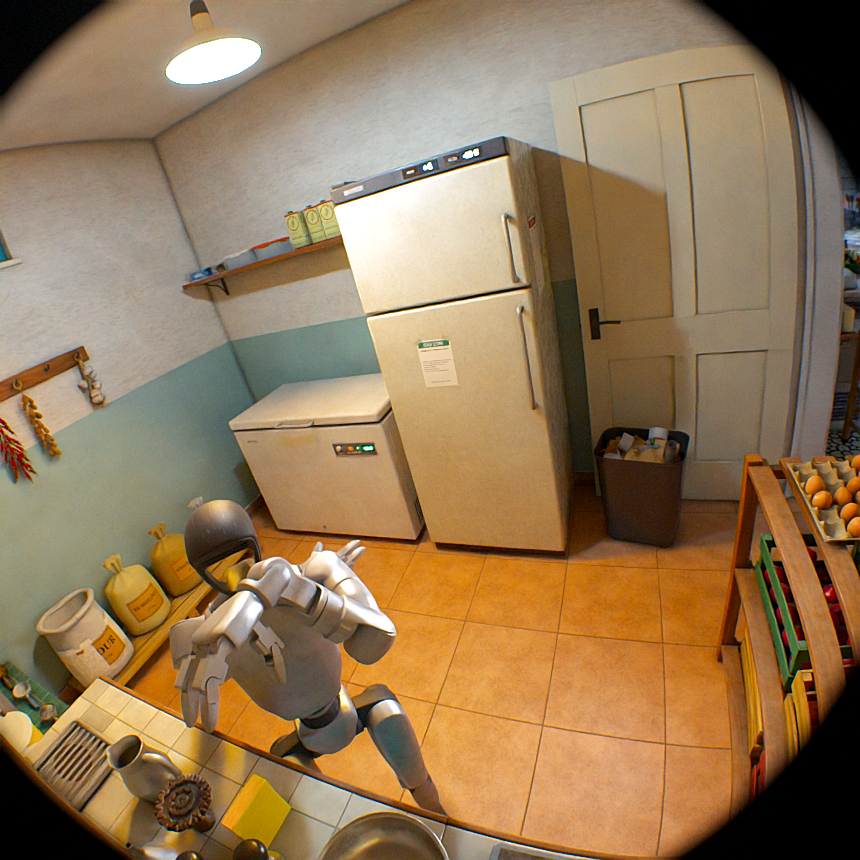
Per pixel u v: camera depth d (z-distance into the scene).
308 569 0.820
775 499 0.995
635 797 1.177
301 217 2.349
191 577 2.459
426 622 2.024
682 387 2.013
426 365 1.901
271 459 2.626
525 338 1.640
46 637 1.824
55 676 1.971
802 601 0.746
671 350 1.960
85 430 2.240
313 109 2.191
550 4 1.615
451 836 0.573
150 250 2.619
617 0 1.513
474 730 1.522
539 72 1.766
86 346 2.260
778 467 1.112
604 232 1.864
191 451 2.846
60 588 2.058
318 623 0.623
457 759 1.442
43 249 2.049
